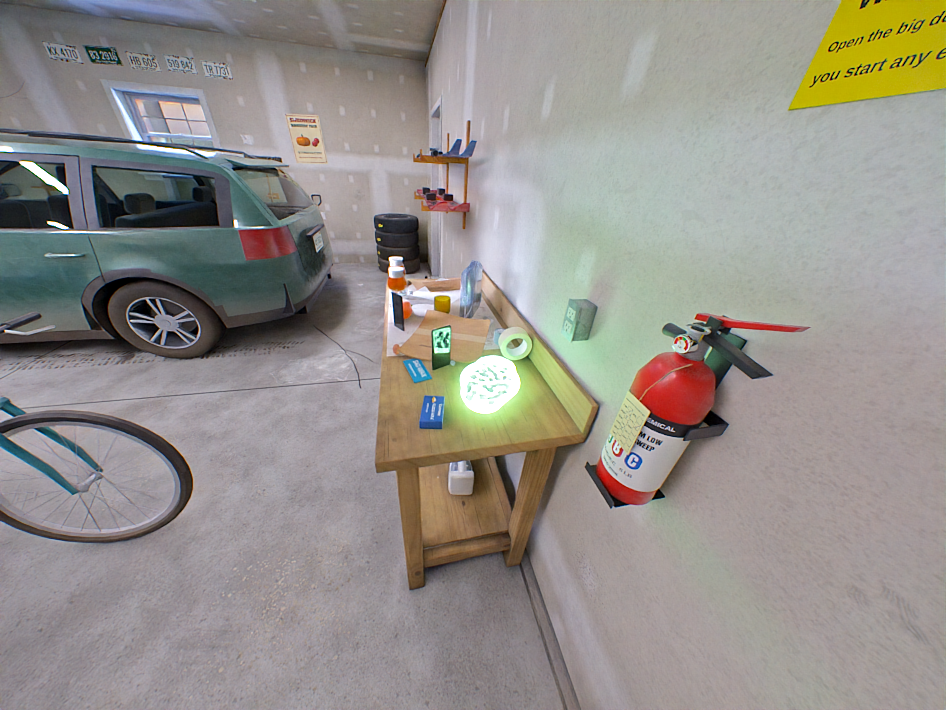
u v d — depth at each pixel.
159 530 1.307
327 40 3.386
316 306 3.401
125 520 1.334
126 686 0.923
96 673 0.942
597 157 0.702
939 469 0.271
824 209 0.334
